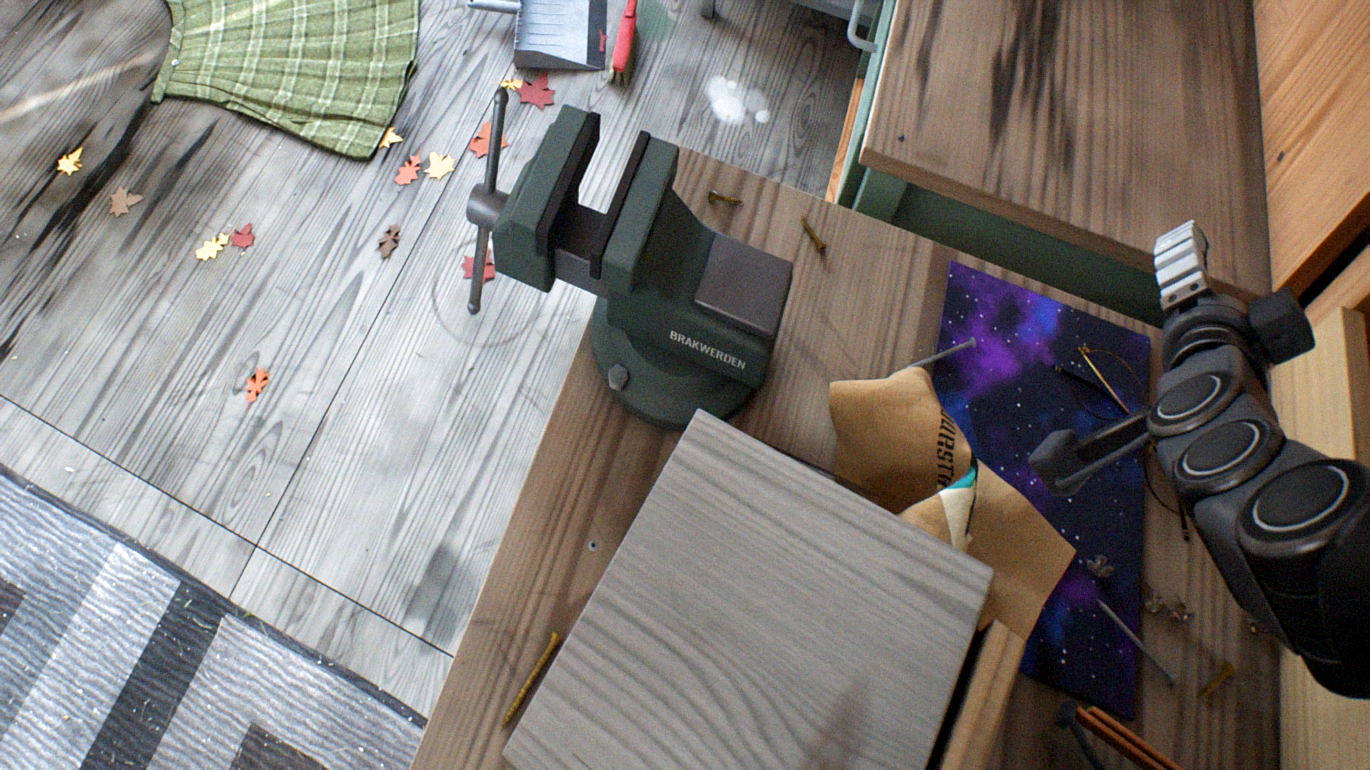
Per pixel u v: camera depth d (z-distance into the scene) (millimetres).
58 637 1477
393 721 1414
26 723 1408
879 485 664
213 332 1780
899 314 748
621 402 707
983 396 704
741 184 818
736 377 673
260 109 2057
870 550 416
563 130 675
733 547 431
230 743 1396
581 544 653
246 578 1533
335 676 1449
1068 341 728
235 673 1450
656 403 691
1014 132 848
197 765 1380
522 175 711
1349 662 264
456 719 593
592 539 655
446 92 2100
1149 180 817
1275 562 288
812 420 700
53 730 1403
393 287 1831
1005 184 816
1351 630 259
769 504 440
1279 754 571
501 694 601
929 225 907
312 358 1749
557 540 654
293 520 1586
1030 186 815
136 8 2257
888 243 784
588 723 396
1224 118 856
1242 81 881
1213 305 467
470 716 594
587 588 637
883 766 361
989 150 837
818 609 405
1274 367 744
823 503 434
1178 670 600
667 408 689
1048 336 730
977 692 371
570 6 2237
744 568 423
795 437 693
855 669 386
